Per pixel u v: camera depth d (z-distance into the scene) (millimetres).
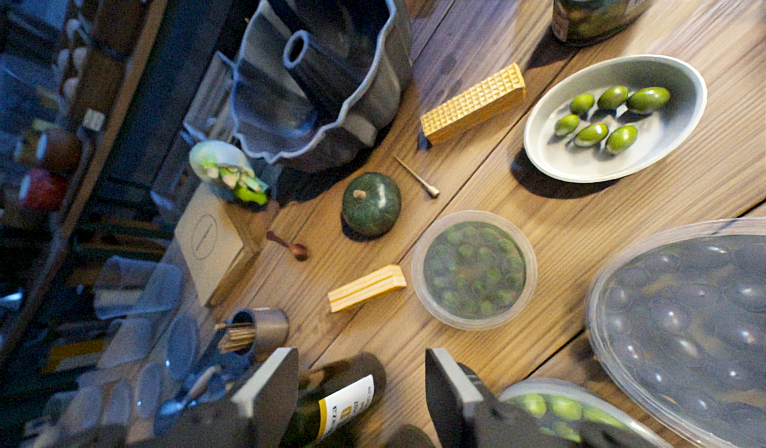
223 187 441
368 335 320
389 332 306
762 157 190
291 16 385
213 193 506
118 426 58
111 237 2025
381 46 242
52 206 1329
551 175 223
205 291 467
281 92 428
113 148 1316
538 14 272
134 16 1116
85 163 1278
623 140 206
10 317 1640
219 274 452
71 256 1510
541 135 248
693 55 213
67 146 1244
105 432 56
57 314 2993
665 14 225
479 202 274
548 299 232
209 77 1741
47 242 1544
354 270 345
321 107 359
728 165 195
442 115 284
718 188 195
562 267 230
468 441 64
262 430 70
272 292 423
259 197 422
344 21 385
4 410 2063
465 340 262
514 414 58
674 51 218
